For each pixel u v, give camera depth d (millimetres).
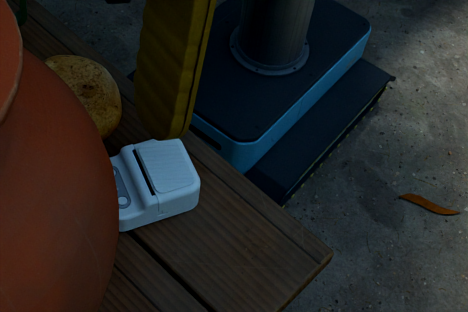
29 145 427
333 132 1626
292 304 1488
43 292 426
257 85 1546
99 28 1937
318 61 1615
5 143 414
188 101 611
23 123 431
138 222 695
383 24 2083
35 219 418
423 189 1718
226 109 1493
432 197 1706
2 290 402
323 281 1530
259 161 1550
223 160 770
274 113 1501
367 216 1650
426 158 1780
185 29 569
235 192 746
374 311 1500
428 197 1705
